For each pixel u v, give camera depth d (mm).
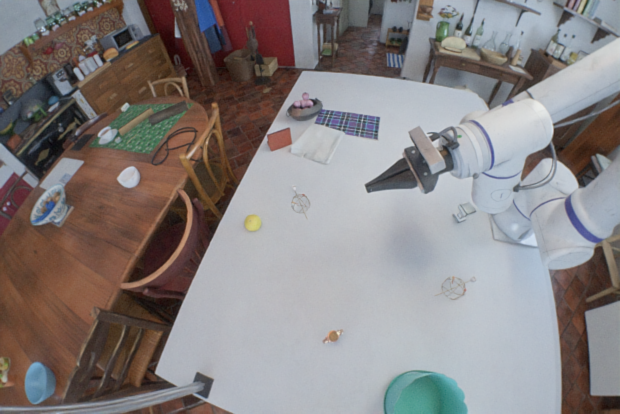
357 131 1087
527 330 513
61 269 714
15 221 908
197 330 621
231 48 3034
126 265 719
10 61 1214
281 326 620
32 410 120
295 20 2590
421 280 660
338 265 715
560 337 943
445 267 674
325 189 896
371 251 732
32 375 424
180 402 997
